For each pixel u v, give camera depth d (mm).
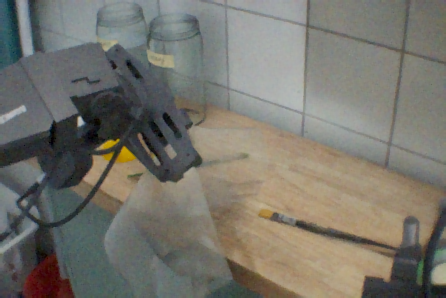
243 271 684
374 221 732
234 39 911
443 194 770
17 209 1715
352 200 771
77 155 519
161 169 529
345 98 826
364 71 784
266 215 748
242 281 695
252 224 740
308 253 689
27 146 397
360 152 854
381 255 678
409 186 790
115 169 854
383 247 667
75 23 1167
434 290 361
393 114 786
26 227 1718
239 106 975
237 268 689
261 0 840
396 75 753
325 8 776
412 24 701
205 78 996
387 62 753
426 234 704
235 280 704
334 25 780
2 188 1746
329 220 739
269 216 745
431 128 754
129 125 472
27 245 1605
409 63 731
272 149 884
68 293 1435
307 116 890
